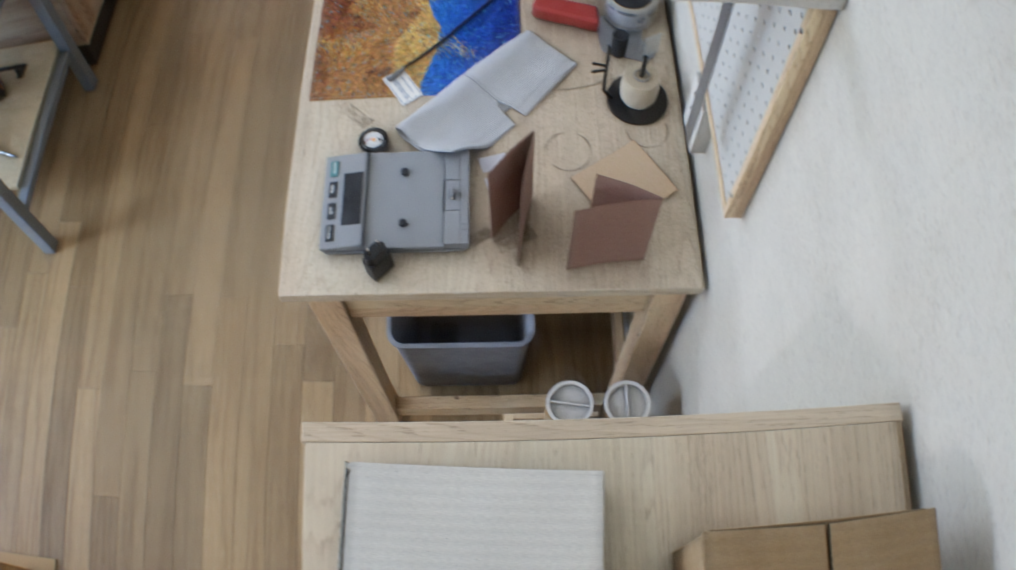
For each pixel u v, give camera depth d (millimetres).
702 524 584
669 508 589
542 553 522
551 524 529
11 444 2082
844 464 600
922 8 564
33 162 2181
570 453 604
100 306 2249
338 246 1301
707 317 1337
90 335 2215
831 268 797
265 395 2160
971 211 520
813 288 850
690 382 1470
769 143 944
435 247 1305
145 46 2612
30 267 2295
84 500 2033
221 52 2593
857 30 694
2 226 2349
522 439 608
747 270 1101
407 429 610
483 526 528
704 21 1177
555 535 526
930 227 584
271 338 2220
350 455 602
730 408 1195
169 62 2582
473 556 520
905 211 626
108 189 2397
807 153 852
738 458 603
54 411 2125
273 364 2193
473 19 1505
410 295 1305
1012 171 463
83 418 2121
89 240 2330
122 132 2477
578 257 1283
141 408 2137
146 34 2633
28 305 2247
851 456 603
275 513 2041
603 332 2237
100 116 2503
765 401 1024
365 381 1772
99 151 2451
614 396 1518
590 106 1434
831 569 467
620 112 1420
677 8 1466
